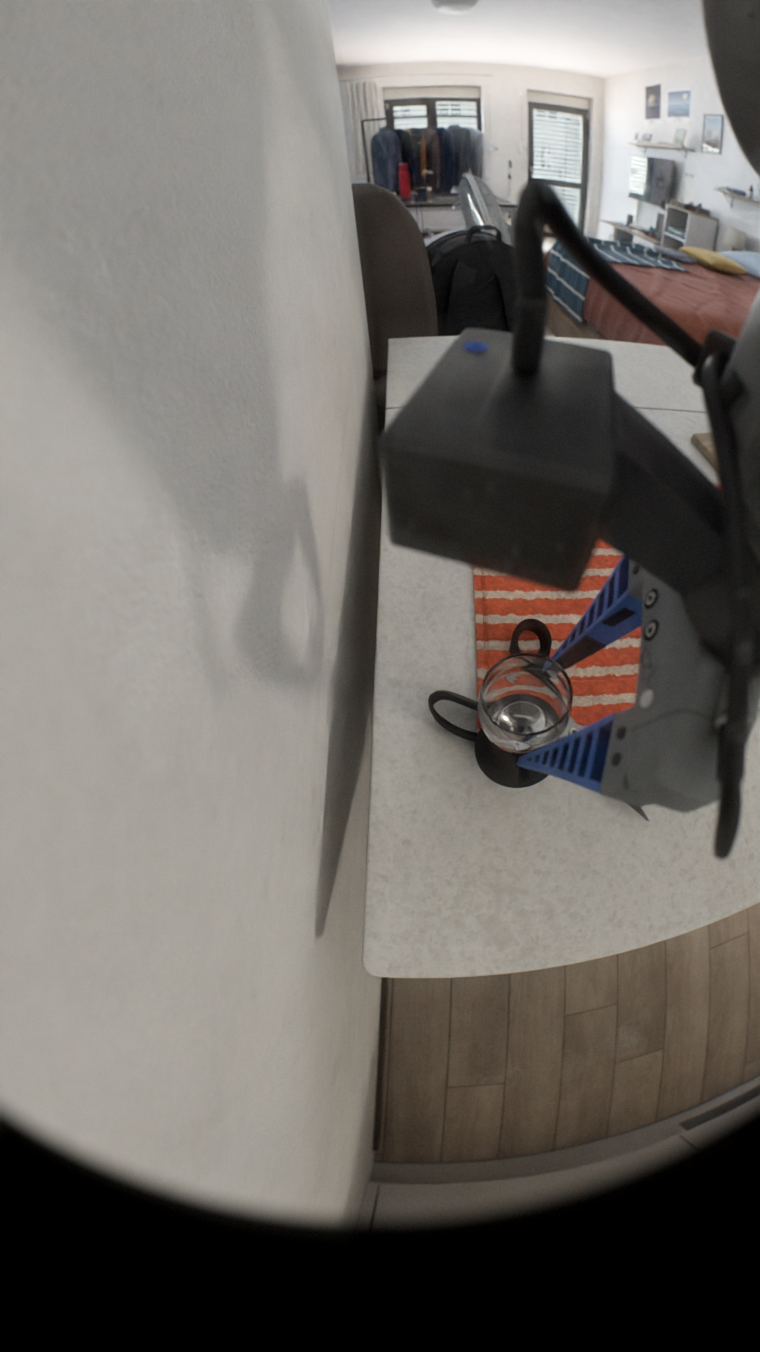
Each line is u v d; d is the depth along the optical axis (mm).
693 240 2532
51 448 69
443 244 856
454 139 3028
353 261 547
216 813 124
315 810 251
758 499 60
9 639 57
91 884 60
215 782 128
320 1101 130
